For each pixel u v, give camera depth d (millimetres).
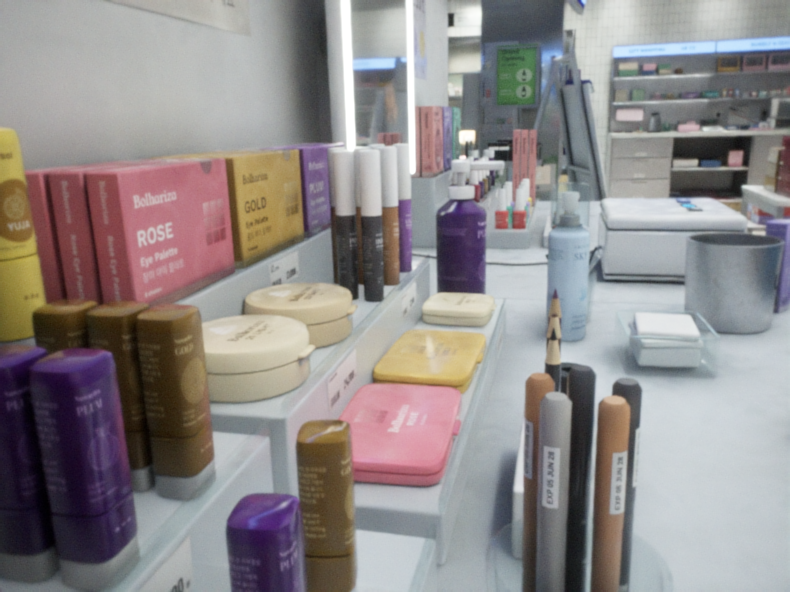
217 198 439
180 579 249
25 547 221
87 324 262
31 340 290
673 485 413
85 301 278
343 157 533
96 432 208
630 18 8031
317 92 837
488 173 1351
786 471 427
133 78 480
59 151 413
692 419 501
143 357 257
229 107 618
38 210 355
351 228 548
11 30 375
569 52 1816
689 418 503
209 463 276
